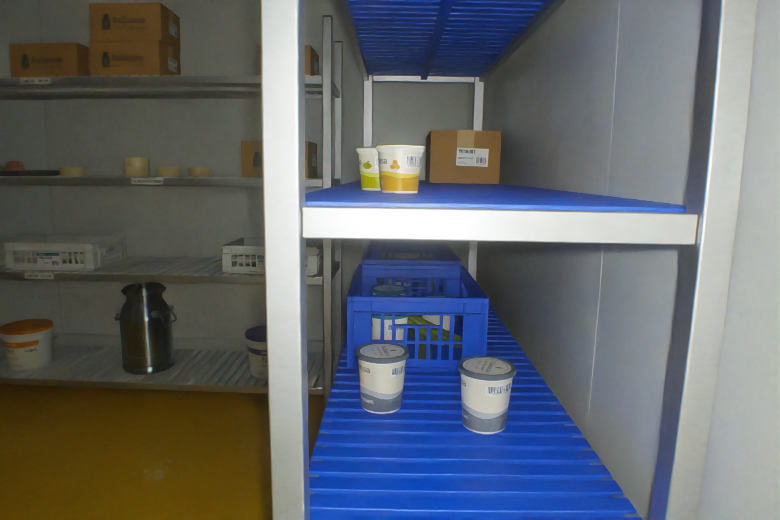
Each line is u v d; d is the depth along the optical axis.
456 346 1.277
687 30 0.670
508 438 0.872
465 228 0.504
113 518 1.549
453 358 1.216
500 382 0.867
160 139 2.595
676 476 0.536
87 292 2.728
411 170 0.740
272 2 0.465
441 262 1.597
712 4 0.475
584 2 1.052
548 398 1.031
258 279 2.194
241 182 2.130
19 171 2.179
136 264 2.407
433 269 1.509
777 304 0.504
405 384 1.103
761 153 0.530
